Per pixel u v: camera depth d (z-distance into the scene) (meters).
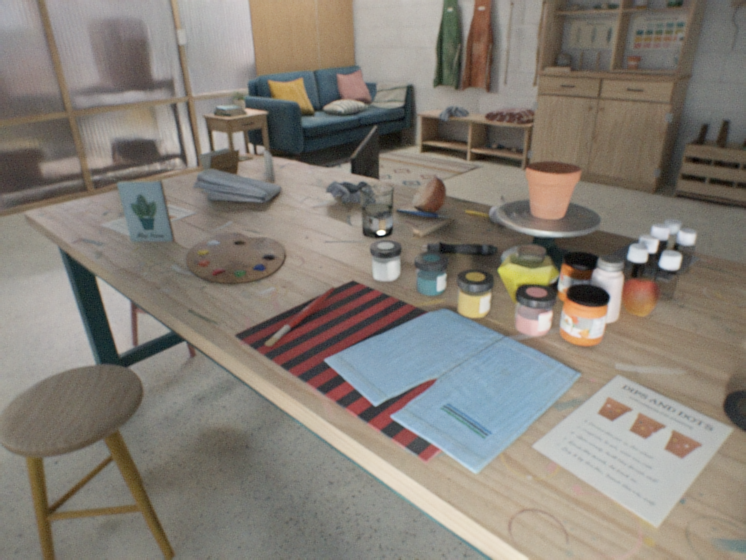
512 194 4.032
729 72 3.612
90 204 1.542
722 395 0.680
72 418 1.128
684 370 0.732
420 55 5.351
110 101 8.051
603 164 4.119
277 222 1.346
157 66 8.416
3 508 1.461
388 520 1.398
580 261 0.886
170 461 1.613
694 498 0.535
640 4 3.722
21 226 3.688
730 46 3.557
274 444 1.669
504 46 4.695
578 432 0.626
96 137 6.887
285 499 1.471
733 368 0.732
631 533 0.500
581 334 0.785
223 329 0.870
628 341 0.802
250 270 1.072
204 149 5.930
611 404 0.670
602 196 3.928
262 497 1.479
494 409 0.662
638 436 0.616
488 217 1.334
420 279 0.950
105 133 7.149
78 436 1.072
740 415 0.629
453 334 0.824
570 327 0.792
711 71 3.683
